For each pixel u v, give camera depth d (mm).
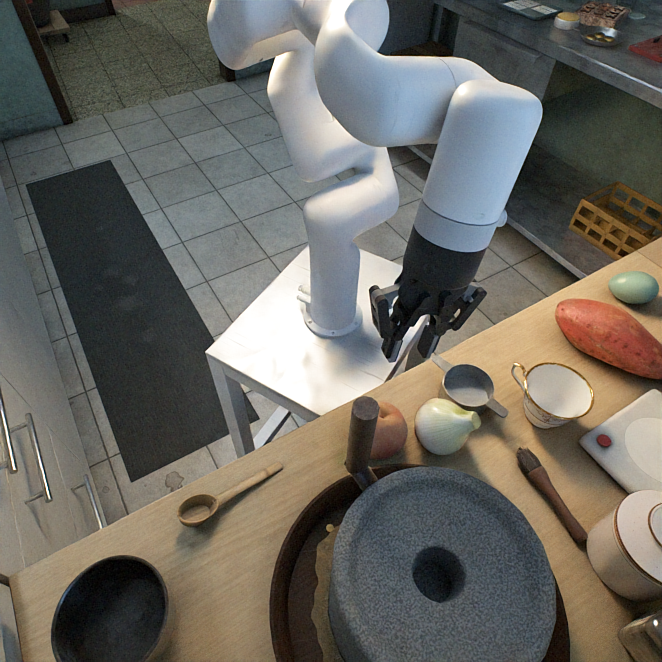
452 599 439
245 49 595
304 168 778
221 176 2620
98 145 2836
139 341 1914
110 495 1530
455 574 462
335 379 943
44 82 2791
